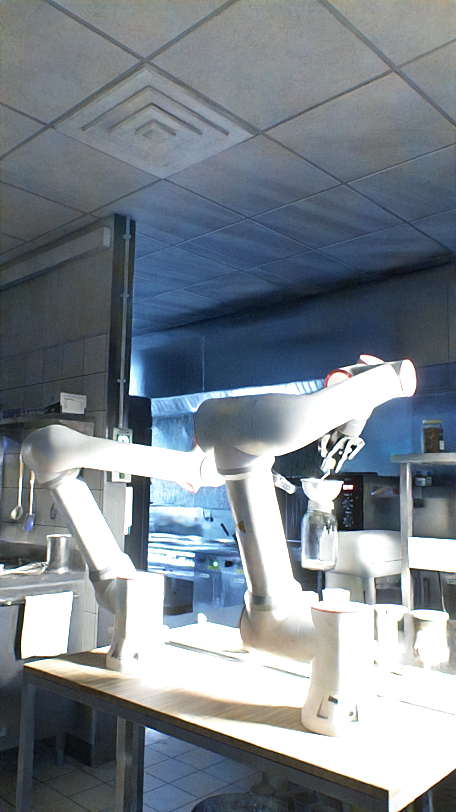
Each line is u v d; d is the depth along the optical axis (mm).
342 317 4252
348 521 4443
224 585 4923
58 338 3702
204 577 5075
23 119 2583
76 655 1677
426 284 4193
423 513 4854
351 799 989
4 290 4211
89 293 3533
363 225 3549
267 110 2491
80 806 2721
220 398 1262
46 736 3032
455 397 4776
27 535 3708
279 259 4114
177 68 2251
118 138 2696
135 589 1567
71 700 3140
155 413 6867
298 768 1054
